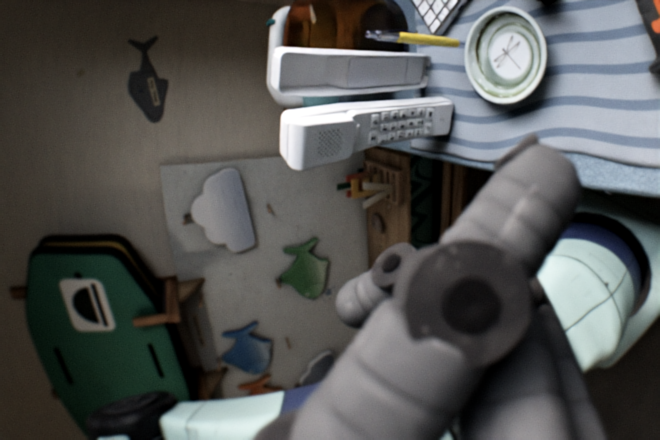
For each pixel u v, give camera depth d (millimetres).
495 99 292
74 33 741
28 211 566
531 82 269
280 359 993
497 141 311
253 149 1114
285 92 282
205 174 964
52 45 689
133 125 851
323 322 1152
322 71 313
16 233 520
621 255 230
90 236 645
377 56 346
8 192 532
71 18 735
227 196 978
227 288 935
